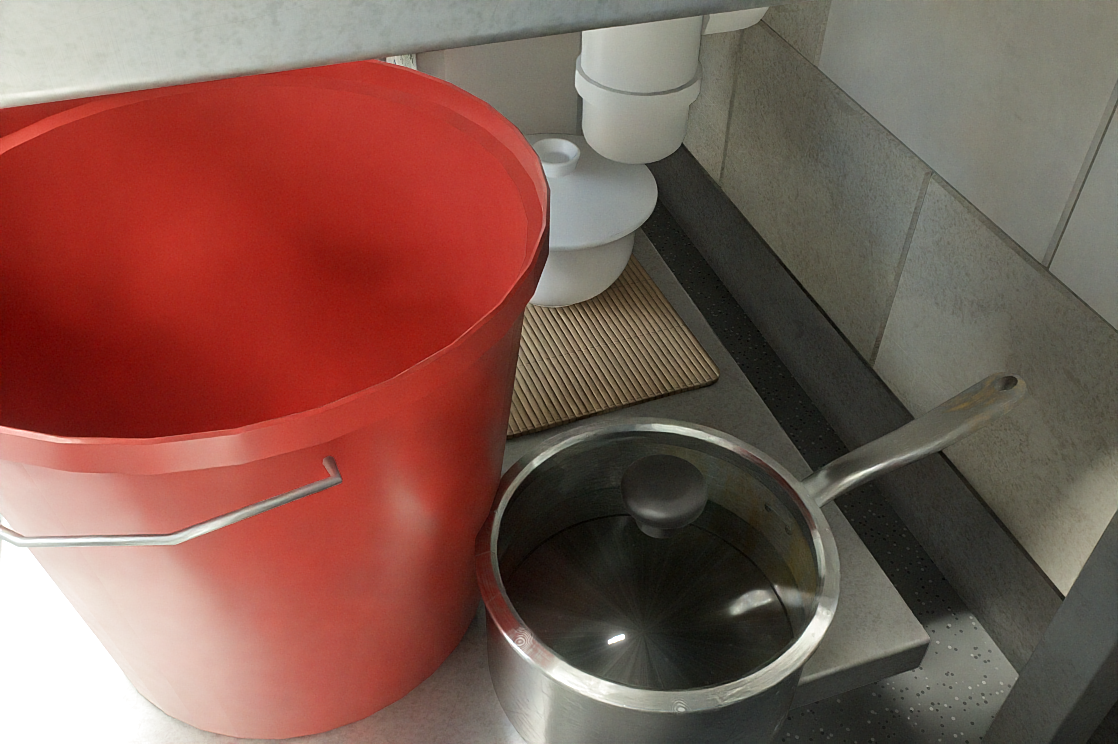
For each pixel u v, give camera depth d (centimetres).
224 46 24.4
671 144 60.1
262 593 42.6
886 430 90.8
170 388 62.4
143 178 55.6
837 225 91.3
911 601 85.1
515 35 26.9
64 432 55.9
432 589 49.8
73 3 22.7
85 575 42.7
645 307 80.3
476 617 59.7
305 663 47.8
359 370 65.7
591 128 60.1
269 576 41.8
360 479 39.7
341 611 45.7
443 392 39.8
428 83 53.1
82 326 56.1
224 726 52.4
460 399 41.5
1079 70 62.4
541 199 46.4
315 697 50.5
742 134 104.4
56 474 36.4
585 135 61.1
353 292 62.3
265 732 52.7
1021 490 75.5
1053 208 66.7
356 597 45.5
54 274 53.7
